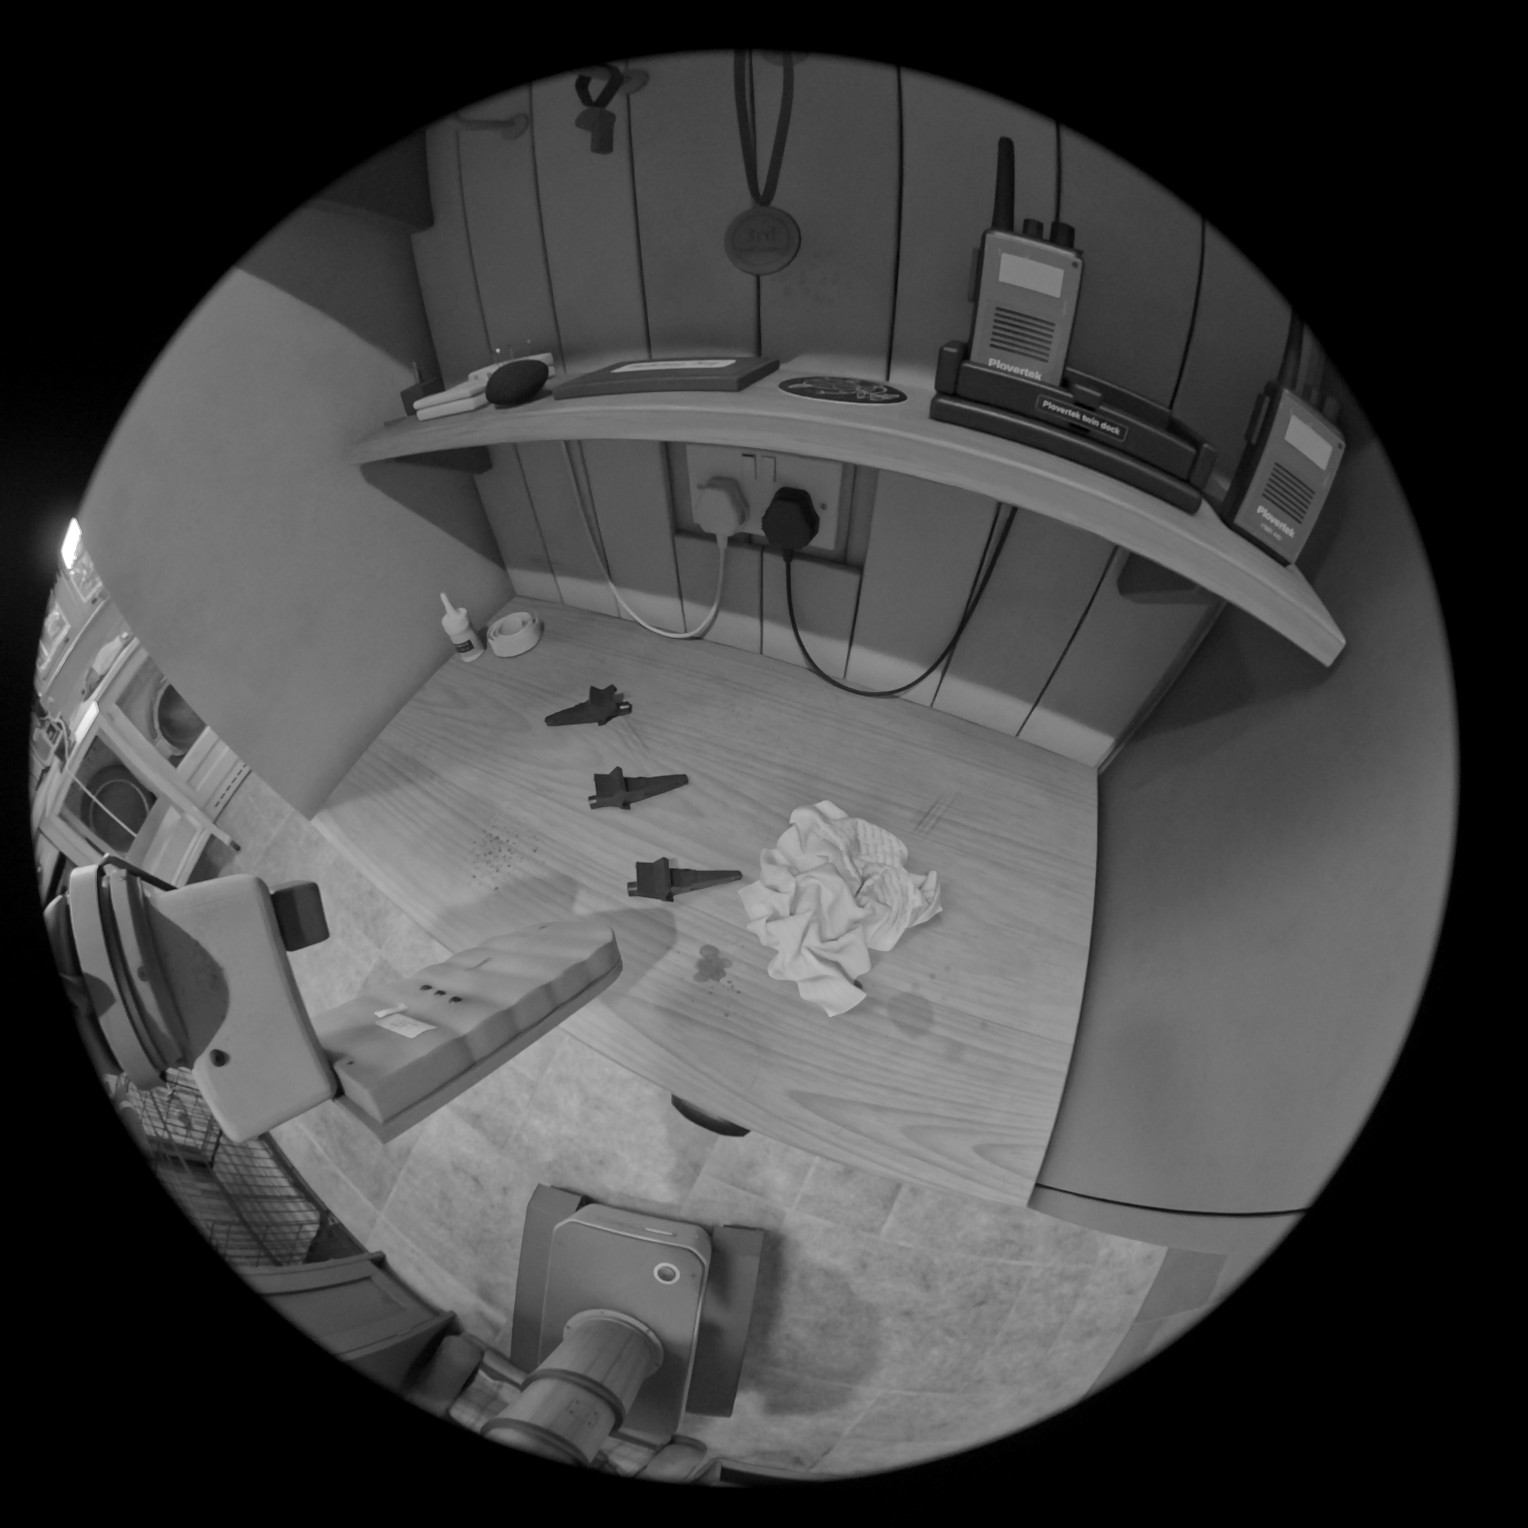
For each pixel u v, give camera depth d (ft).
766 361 0.826
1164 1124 0.520
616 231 0.713
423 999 0.545
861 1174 2.777
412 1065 0.382
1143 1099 0.618
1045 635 1.191
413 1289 1.863
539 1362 1.316
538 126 0.393
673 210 0.644
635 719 1.616
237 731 1.062
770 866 1.201
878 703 1.630
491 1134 2.912
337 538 1.209
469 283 0.884
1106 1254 1.931
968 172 0.382
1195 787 0.859
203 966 0.246
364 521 1.282
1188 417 0.571
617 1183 2.762
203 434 0.559
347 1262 1.575
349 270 0.643
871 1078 0.970
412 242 0.727
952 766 1.470
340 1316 0.935
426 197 0.559
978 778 1.440
